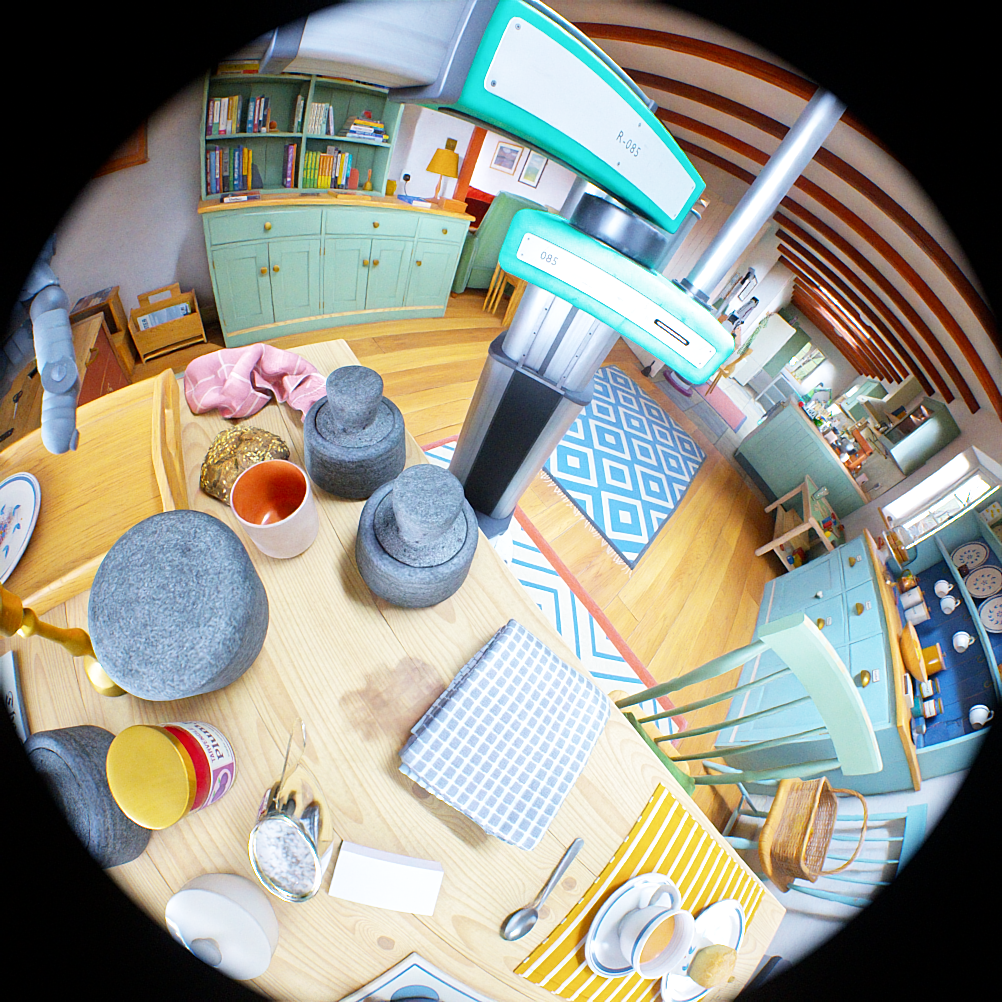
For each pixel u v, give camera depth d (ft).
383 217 4.230
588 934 0.546
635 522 5.612
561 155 0.597
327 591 0.985
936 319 2.888
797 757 2.592
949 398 4.245
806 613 4.383
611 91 0.406
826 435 7.284
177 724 0.470
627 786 0.955
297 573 0.972
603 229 0.970
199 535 0.539
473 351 6.774
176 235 2.720
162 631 0.415
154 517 0.505
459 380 5.968
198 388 1.115
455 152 4.197
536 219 0.954
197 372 1.103
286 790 0.449
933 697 1.731
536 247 1.030
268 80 1.476
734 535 6.986
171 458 0.830
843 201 2.967
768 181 0.753
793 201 4.775
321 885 0.493
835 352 15.692
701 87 2.657
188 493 0.921
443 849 0.676
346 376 0.952
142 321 3.012
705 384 13.796
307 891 0.322
